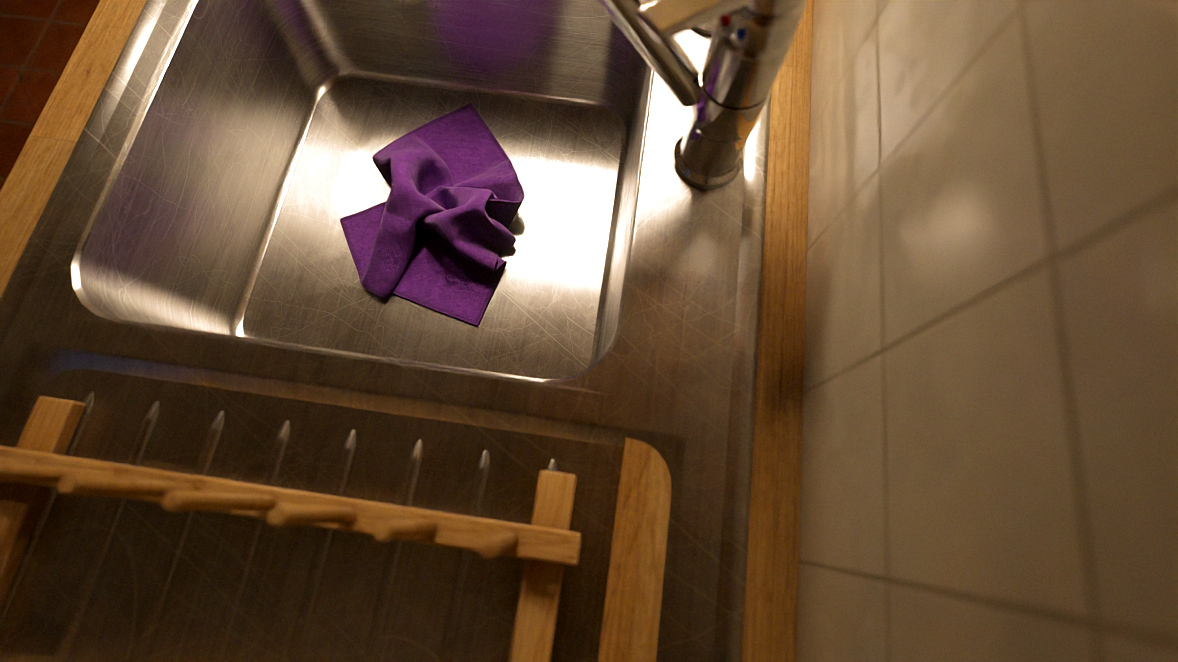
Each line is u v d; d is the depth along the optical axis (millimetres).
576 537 334
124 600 348
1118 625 147
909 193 285
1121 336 158
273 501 334
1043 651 168
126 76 457
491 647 345
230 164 546
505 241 590
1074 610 160
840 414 328
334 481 371
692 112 387
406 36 614
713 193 436
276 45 590
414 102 662
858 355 316
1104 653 150
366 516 336
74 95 454
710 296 410
